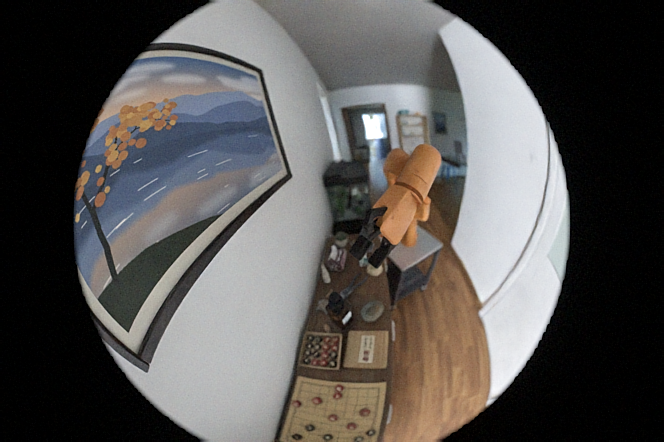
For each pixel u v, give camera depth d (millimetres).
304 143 806
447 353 609
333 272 779
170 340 97
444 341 714
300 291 577
